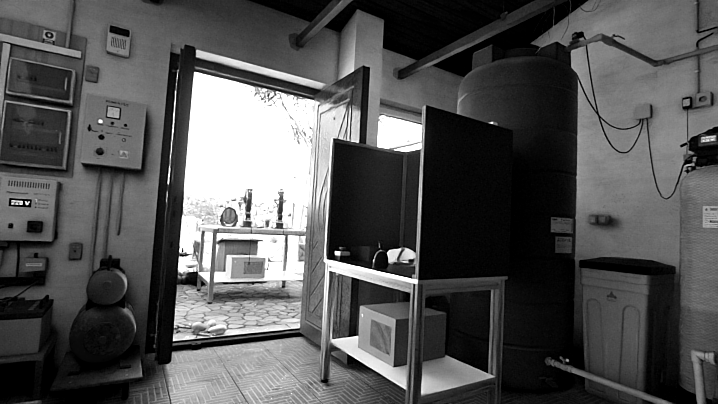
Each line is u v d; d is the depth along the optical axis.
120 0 2.351
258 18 2.819
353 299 2.470
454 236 1.688
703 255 1.810
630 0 2.793
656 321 2.094
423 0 2.954
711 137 1.852
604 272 2.210
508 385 2.253
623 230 2.723
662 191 2.539
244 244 5.509
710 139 1.855
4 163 1.990
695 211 1.856
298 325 3.435
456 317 2.554
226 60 2.740
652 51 2.648
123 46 2.312
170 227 2.305
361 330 2.160
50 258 2.142
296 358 2.600
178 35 2.525
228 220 4.575
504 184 1.887
